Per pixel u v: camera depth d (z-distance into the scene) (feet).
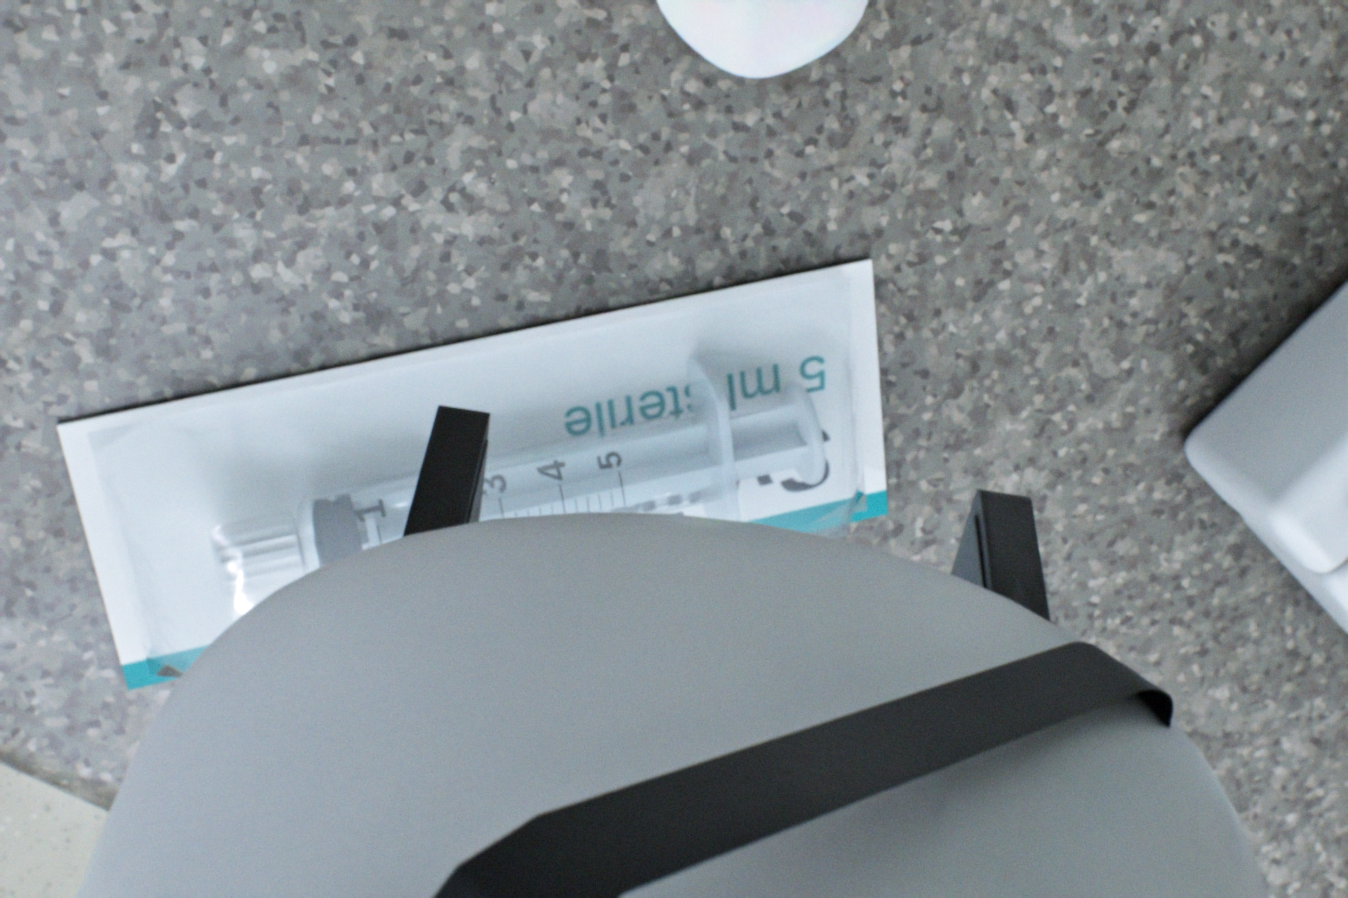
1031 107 0.957
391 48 0.860
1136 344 1.029
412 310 0.912
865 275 0.965
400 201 0.889
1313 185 1.019
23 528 0.903
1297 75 0.990
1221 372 1.051
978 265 0.984
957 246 0.976
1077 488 1.056
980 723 0.328
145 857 0.342
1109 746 0.367
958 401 1.013
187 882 0.327
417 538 0.397
